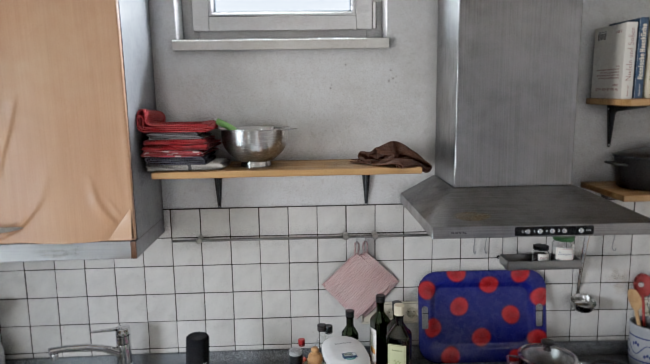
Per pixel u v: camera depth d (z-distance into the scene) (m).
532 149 1.675
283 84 1.875
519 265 1.867
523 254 1.947
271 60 1.861
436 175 1.915
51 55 1.524
